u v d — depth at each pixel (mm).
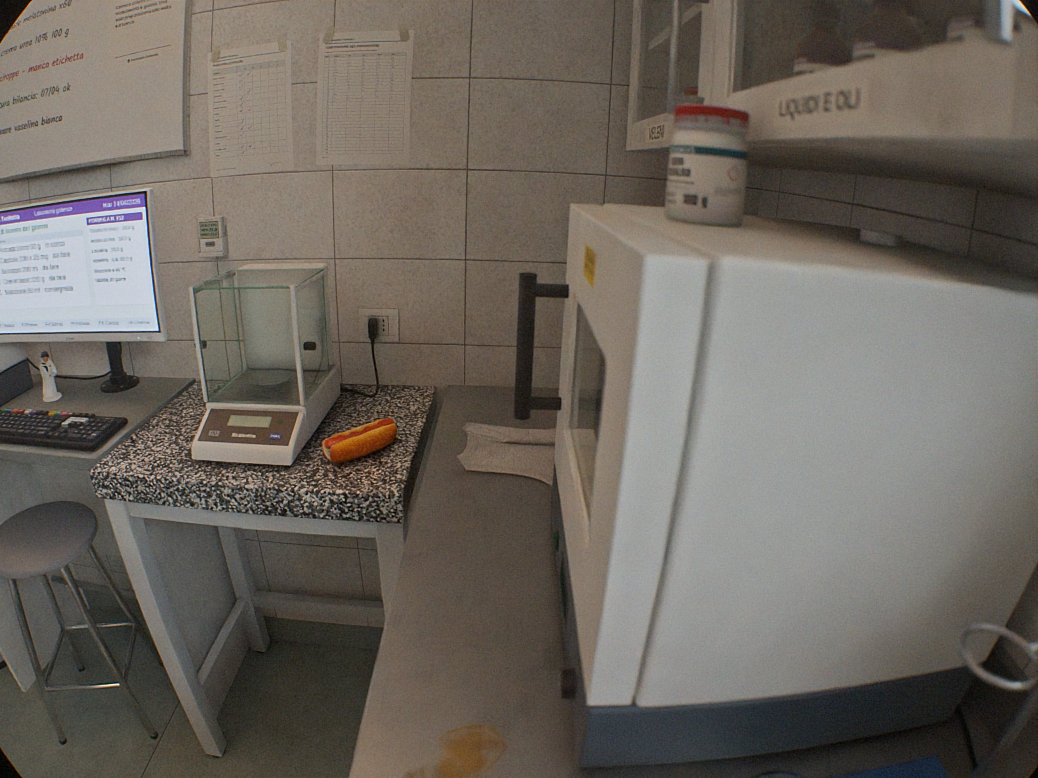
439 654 628
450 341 1369
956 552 395
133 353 1367
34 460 977
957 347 331
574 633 548
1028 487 375
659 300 323
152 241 1043
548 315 1348
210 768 1242
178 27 1066
